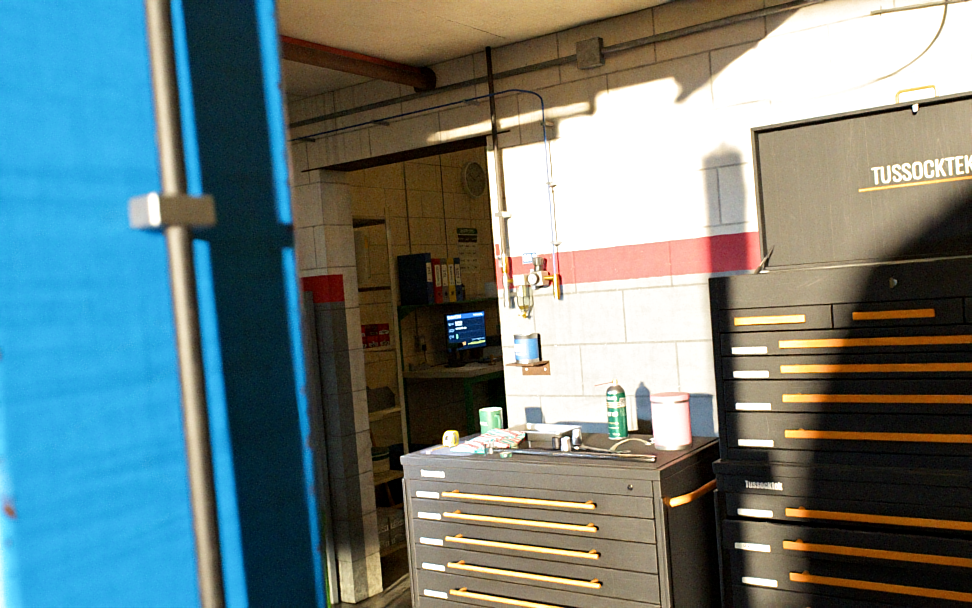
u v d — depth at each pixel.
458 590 2.929
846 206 2.630
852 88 2.938
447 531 2.938
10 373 0.307
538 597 2.752
